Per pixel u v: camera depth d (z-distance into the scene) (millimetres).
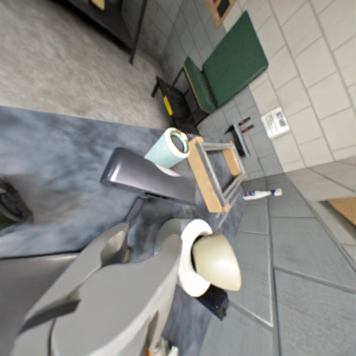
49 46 938
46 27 965
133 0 1469
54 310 52
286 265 379
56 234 163
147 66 1941
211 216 486
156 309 71
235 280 158
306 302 280
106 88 1216
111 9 1363
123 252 143
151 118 1607
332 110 1025
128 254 212
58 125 202
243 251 501
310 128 1146
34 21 913
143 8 1193
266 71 1248
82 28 1222
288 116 1230
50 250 155
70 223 176
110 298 61
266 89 1290
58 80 911
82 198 196
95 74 1170
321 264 343
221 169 759
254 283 364
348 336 216
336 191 645
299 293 300
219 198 425
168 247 111
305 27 998
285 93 1196
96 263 80
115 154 104
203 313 306
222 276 163
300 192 789
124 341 51
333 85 984
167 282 77
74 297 59
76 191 193
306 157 1225
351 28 861
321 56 984
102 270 76
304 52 1039
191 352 252
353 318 233
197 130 1989
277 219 615
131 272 77
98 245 96
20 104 719
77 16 1222
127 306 59
